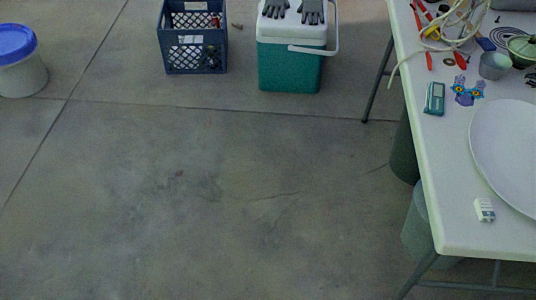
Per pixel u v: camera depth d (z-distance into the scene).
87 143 1.938
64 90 2.183
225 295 1.470
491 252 0.789
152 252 1.576
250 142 1.954
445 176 0.892
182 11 2.352
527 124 0.985
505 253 0.788
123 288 1.483
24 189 1.762
